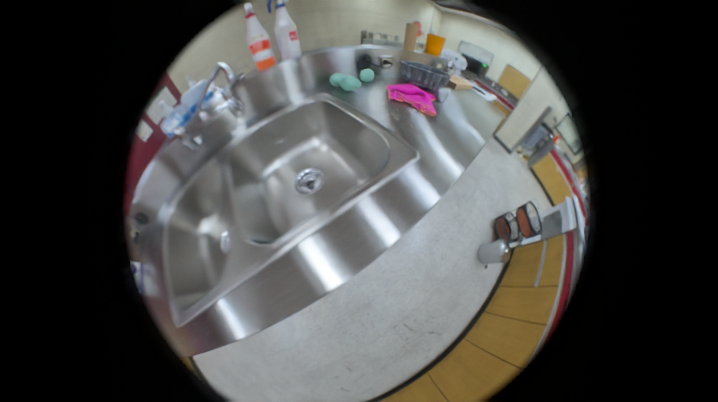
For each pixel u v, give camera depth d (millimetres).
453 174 243
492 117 415
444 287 900
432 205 216
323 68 376
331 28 1241
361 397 465
